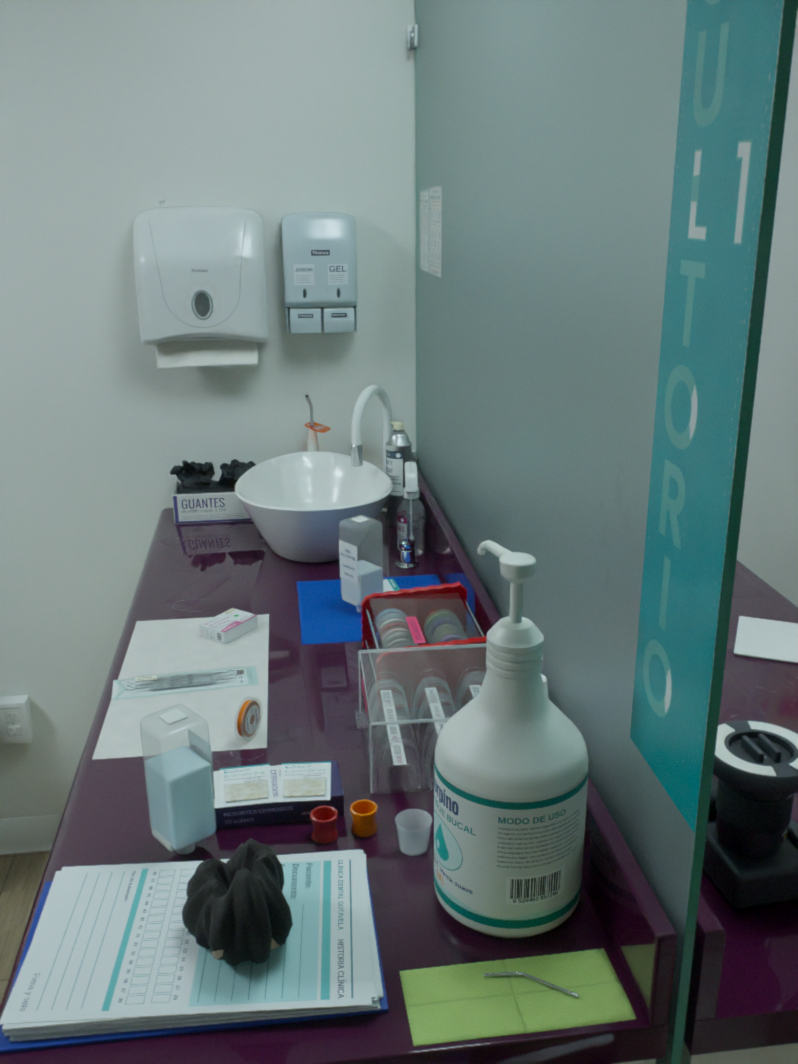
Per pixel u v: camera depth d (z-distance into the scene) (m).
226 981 0.923
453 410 1.873
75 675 2.489
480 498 1.661
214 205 2.175
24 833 2.608
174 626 1.725
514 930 0.984
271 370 2.307
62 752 2.553
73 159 2.109
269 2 2.061
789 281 2.400
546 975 0.953
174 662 1.592
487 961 0.971
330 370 2.325
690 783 0.839
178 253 2.092
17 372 2.235
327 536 1.942
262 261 2.129
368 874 1.096
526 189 1.274
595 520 1.060
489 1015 0.907
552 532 1.230
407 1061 0.870
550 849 0.961
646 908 0.895
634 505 0.941
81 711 2.523
